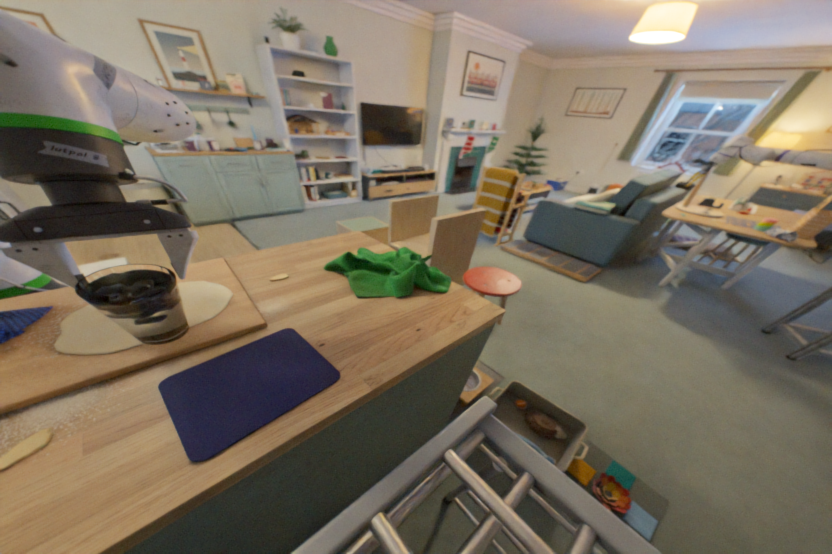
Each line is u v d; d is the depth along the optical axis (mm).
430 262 1522
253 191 2751
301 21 2522
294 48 2439
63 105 273
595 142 4916
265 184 2774
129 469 303
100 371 388
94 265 894
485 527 265
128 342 431
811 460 1154
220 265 653
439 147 4082
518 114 5153
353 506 242
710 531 919
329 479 557
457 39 3250
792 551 891
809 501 1020
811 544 910
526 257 2610
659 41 2340
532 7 2675
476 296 648
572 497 289
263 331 497
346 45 2845
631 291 2255
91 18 1864
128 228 330
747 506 991
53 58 268
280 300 578
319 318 539
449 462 287
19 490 280
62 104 272
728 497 1011
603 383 1418
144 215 335
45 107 264
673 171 2920
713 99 3822
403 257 725
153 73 2172
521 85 4746
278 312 545
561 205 2518
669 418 1273
